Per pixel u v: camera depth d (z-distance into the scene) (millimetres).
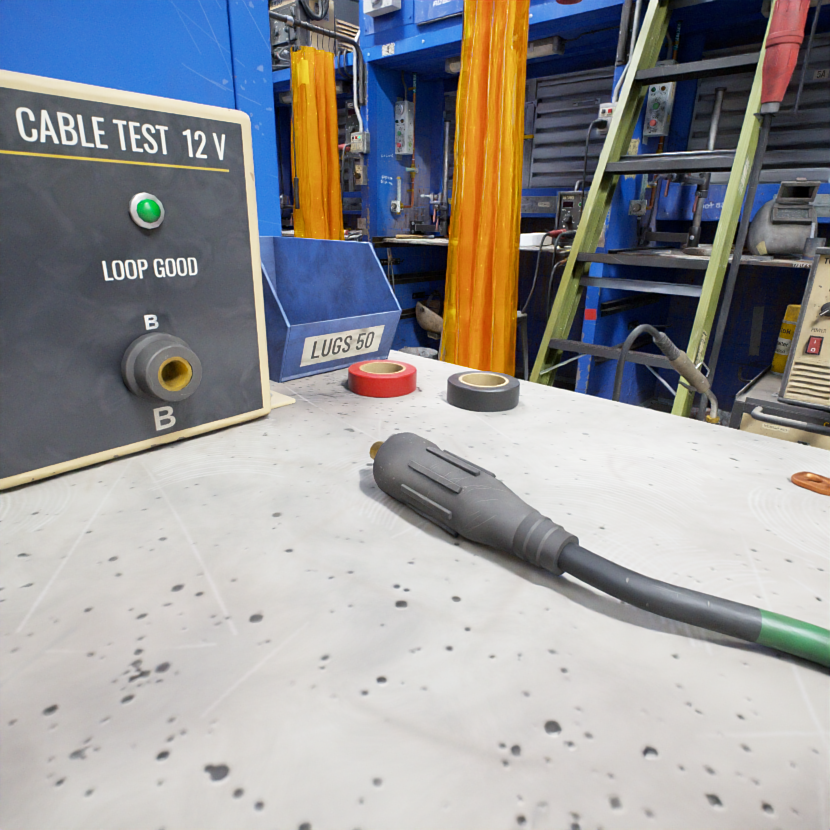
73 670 191
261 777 157
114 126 301
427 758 163
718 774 160
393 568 251
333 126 4041
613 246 2411
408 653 202
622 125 1943
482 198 3301
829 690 190
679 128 2533
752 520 299
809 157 2265
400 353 649
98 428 333
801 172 2294
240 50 718
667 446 396
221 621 216
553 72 2847
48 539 267
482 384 502
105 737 167
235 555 258
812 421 1336
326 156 4106
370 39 2891
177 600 227
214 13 682
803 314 1305
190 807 148
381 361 534
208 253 359
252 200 373
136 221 319
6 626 211
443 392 507
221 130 346
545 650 205
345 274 635
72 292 305
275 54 3473
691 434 420
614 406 479
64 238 296
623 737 171
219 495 313
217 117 342
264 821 145
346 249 624
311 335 516
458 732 172
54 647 201
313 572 247
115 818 145
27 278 288
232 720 174
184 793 152
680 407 1653
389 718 176
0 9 534
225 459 359
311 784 155
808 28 2159
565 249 2579
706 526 292
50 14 563
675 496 324
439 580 244
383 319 576
